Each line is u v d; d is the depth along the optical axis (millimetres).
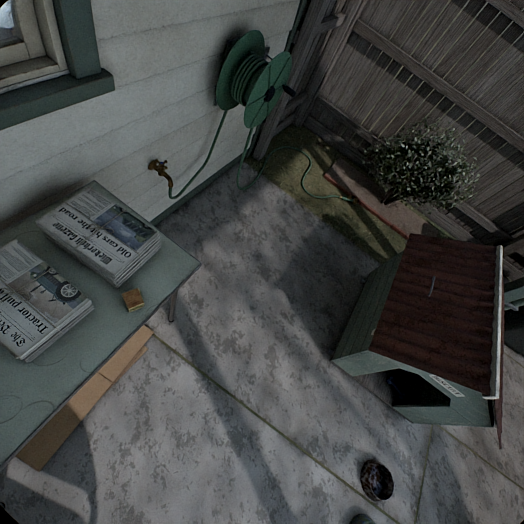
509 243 2629
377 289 1845
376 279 1984
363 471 1514
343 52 2396
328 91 2670
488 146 2303
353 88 2541
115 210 881
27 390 675
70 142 880
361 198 2692
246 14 1205
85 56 737
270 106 1442
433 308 1392
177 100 1180
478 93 2118
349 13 2109
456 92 2147
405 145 2331
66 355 735
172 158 1467
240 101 1313
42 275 743
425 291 1468
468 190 2386
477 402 1236
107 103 910
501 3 1723
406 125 2516
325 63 2417
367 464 1535
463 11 1876
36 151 806
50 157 853
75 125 861
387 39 2183
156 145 1278
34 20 643
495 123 2147
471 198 2635
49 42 682
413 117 2446
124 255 822
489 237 2786
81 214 837
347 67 2455
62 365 722
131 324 826
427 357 1213
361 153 2891
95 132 936
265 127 2211
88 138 926
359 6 2067
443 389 1306
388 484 1513
